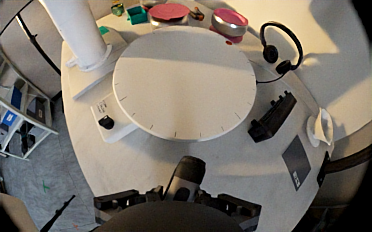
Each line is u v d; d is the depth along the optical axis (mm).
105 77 291
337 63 165
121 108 204
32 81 707
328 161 165
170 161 215
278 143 222
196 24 404
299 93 284
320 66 254
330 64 202
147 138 233
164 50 261
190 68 239
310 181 160
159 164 212
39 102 843
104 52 302
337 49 142
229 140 231
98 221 56
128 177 199
